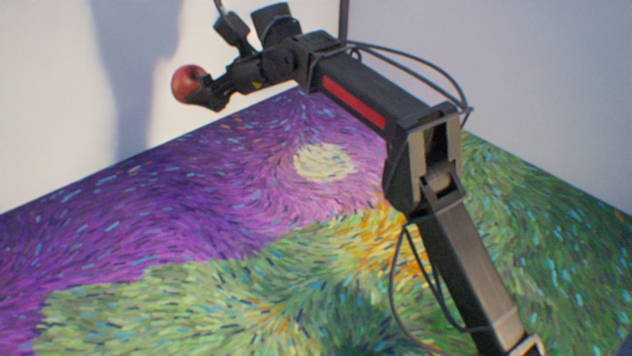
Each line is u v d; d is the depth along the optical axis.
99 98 0.990
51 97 0.922
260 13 0.750
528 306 0.830
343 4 1.315
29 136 0.928
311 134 1.192
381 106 0.600
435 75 1.220
